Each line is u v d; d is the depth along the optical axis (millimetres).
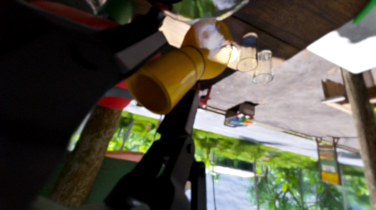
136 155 2600
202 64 78
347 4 249
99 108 313
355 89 765
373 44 469
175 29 395
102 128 310
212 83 2222
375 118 743
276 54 405
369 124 680
